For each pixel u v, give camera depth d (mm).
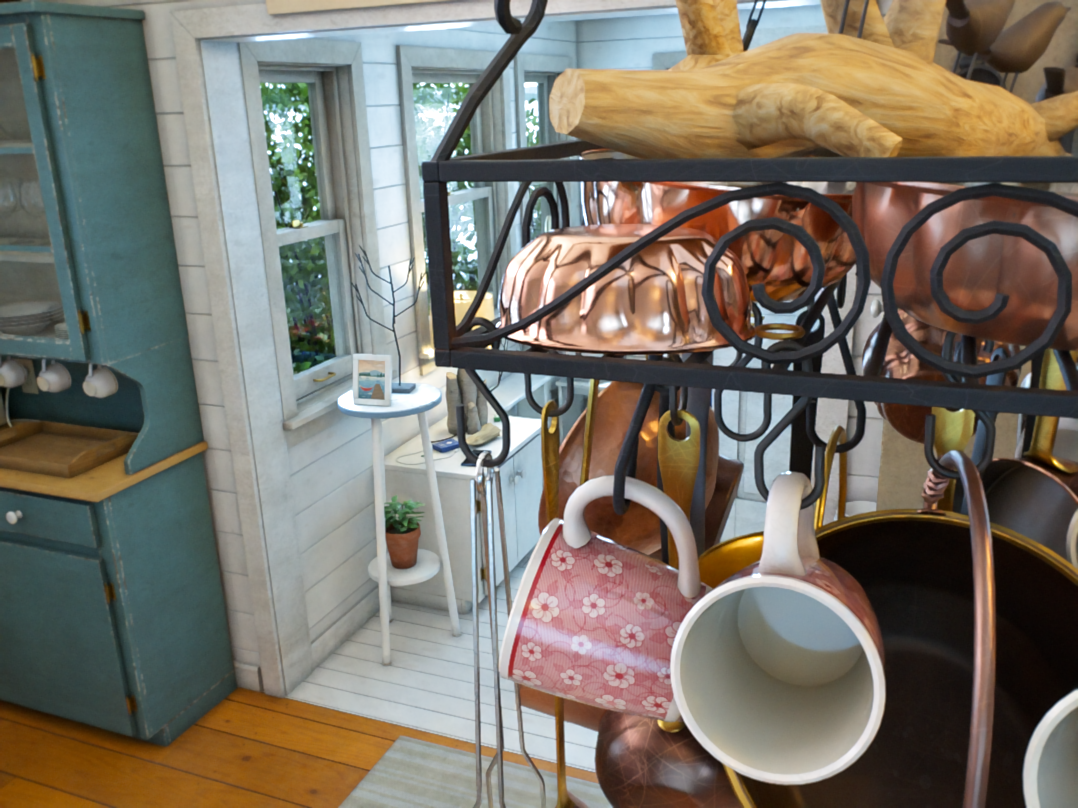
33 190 2892
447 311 405
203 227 2683
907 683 550
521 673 463
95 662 2788
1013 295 350
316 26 2369
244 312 2783
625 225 438
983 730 325
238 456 2886
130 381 2970
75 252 2476
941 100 470
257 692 3163
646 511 736
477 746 493
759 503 3931
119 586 2678
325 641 3331
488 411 4085
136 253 2629
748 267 451
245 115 2720
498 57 397
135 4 2575
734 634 471
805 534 444
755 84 383
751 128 378
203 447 2922
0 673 2984
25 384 3144
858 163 327
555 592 451
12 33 2320
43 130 2372
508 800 2629
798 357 356
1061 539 735
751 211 437
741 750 405
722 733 410
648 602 452
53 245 2472
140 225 2633
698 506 738
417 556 3409
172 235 2746
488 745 2865
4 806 2677
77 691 2862
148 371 2707
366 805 2628
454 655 3338
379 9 2293
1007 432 1493
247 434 2850
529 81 4761
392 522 3253
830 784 528
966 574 521
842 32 447
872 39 458
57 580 2744
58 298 2985
